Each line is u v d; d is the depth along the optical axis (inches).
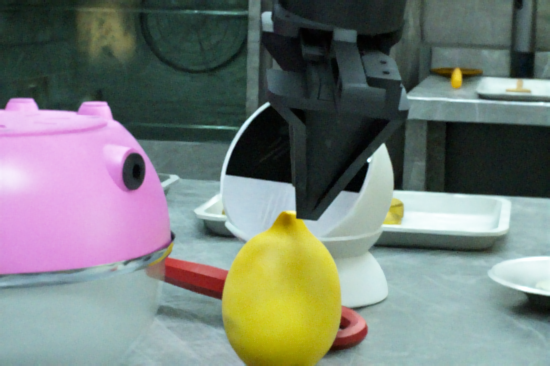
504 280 32.90
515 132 116.63
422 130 93.45
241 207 33.18
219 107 110.73
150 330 29.66
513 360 27.98
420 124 93.42
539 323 31.12
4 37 100.41
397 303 32.78
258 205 32.98
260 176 33.23
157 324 30.19
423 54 117.12
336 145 23.88
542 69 114.71
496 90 99.90
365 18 22.67
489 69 115.56
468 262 37.84
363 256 33.00
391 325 30.65
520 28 104.34
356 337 28.35
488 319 31.40
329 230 31.51
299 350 25.59
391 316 31.48
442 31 116.46
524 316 31.76
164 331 29.61
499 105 91.24
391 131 23.02
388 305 32.56
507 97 91.39
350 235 31.88
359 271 32.47
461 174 118.02
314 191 24.45
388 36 23.78
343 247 31.90
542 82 104.07
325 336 25.82
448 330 30.32
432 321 31.10
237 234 32.81
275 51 25.03
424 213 45.09
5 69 96.28
